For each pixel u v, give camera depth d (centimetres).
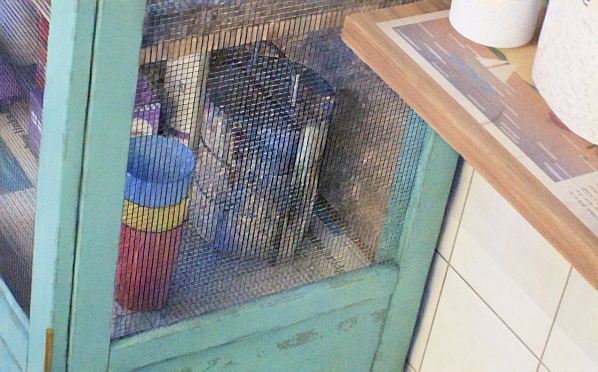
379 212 161.8
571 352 142.6
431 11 120.5
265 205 154.6
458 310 156.7
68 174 124.2
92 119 121.9
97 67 119.1
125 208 143.9
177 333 142.3
